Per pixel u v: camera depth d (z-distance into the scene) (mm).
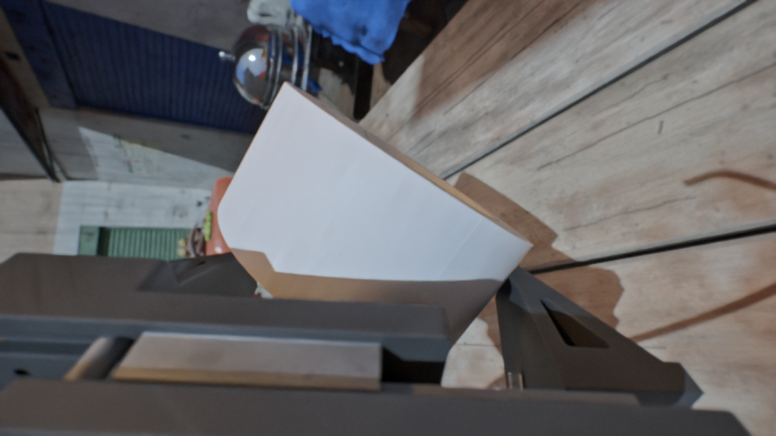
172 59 3632
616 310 213
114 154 5105
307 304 61
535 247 263
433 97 379
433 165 373
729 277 171
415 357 59
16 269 64
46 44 3170
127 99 4135
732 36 174
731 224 171
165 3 2913
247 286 113
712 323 175
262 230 92
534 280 109
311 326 57
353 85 1960
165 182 6218
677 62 193
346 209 83
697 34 193
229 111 4604
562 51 252
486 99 313
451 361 334
